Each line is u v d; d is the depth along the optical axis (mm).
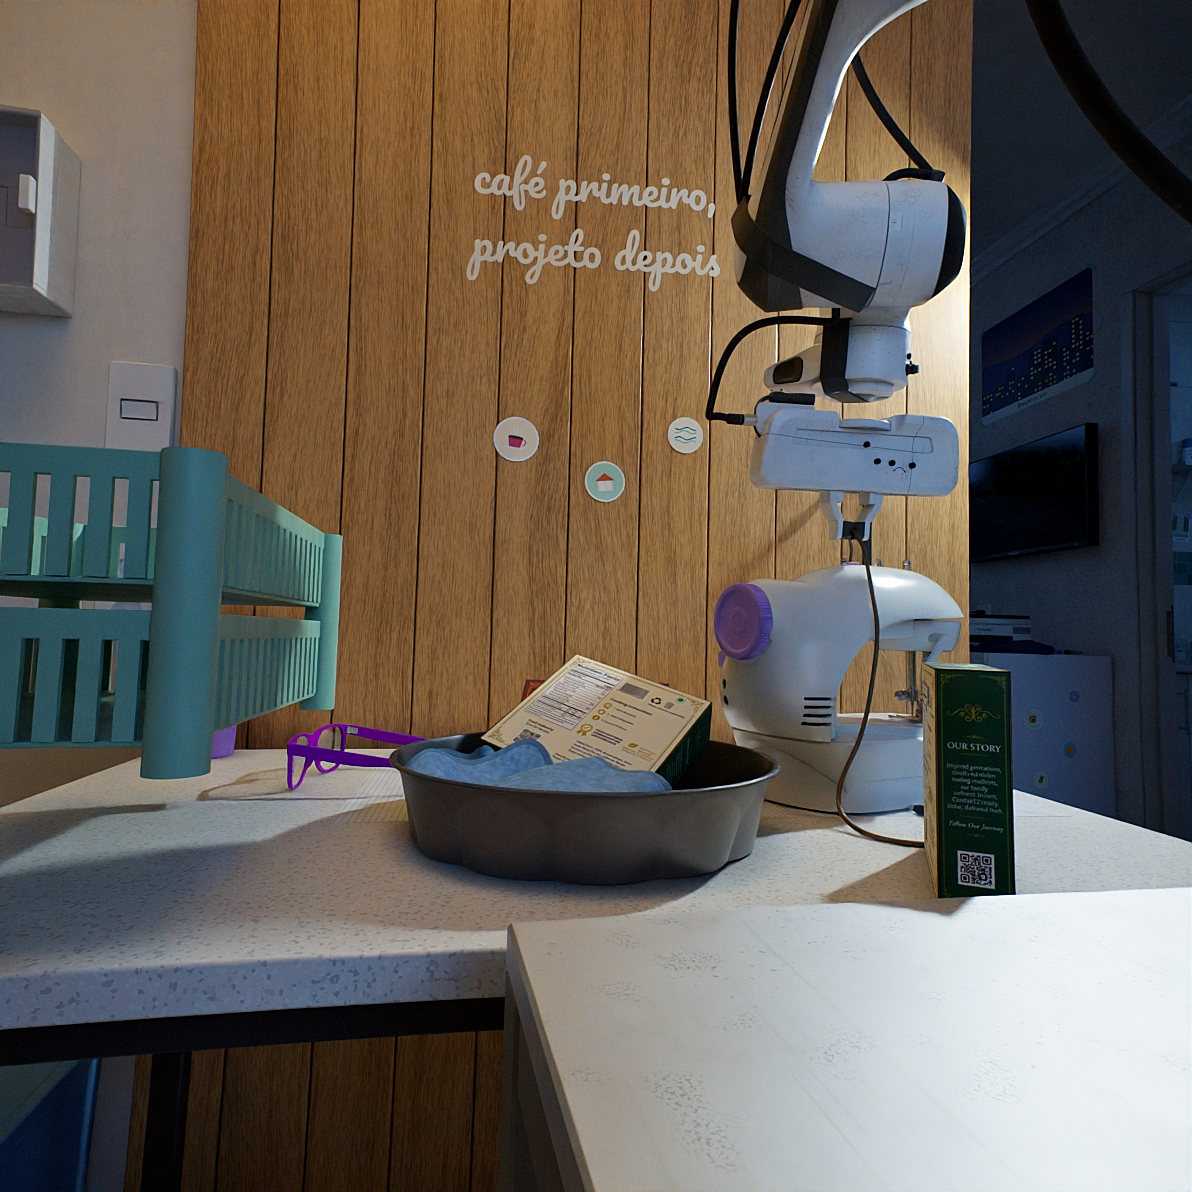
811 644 643
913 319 1095
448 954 344
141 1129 886
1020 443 3119
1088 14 2094
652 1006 225
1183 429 3495
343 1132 917
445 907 396
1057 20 233
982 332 3384
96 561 352
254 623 457
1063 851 542
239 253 960
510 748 544
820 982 244
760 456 712
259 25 981
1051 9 233
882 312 686
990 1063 201
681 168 1055
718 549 1031
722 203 1062
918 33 1122
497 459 994
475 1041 947
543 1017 217
